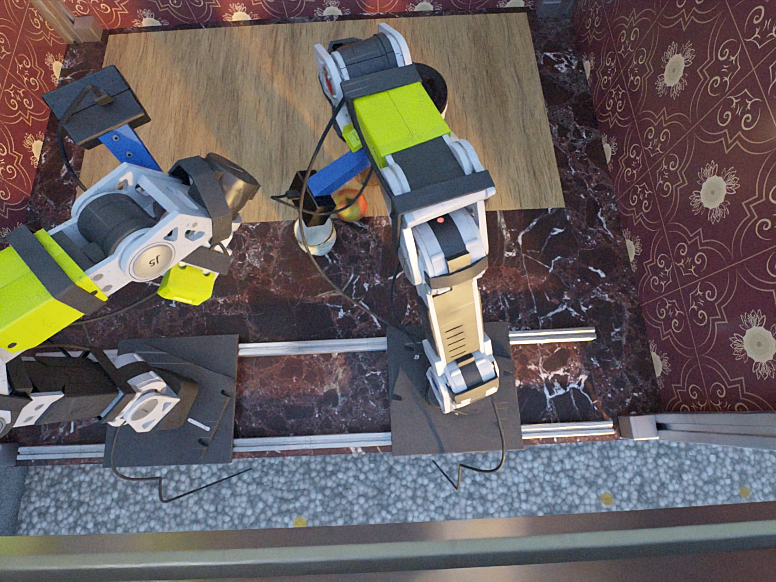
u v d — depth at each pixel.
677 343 0.617
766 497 1.326
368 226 0.756
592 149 0.796
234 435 0.655
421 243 0.358
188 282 0.409
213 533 0.075
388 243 0.745
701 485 1.341
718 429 0.507
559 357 0.682
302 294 0.720
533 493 1.344
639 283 0.705
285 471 1.375
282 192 0.778
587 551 0.063
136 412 0.502
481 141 0.803
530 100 0.830
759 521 0.065
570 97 0.832
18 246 0.311
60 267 0.311
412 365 0.647
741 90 0.482
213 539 0.071
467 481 1.358
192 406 0.634
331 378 0.678
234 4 0.870
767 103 0.450
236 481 1.368
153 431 0.624
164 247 0.348
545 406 0.660
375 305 0.713
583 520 0.072
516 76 0.848
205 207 0.372
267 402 0.669
